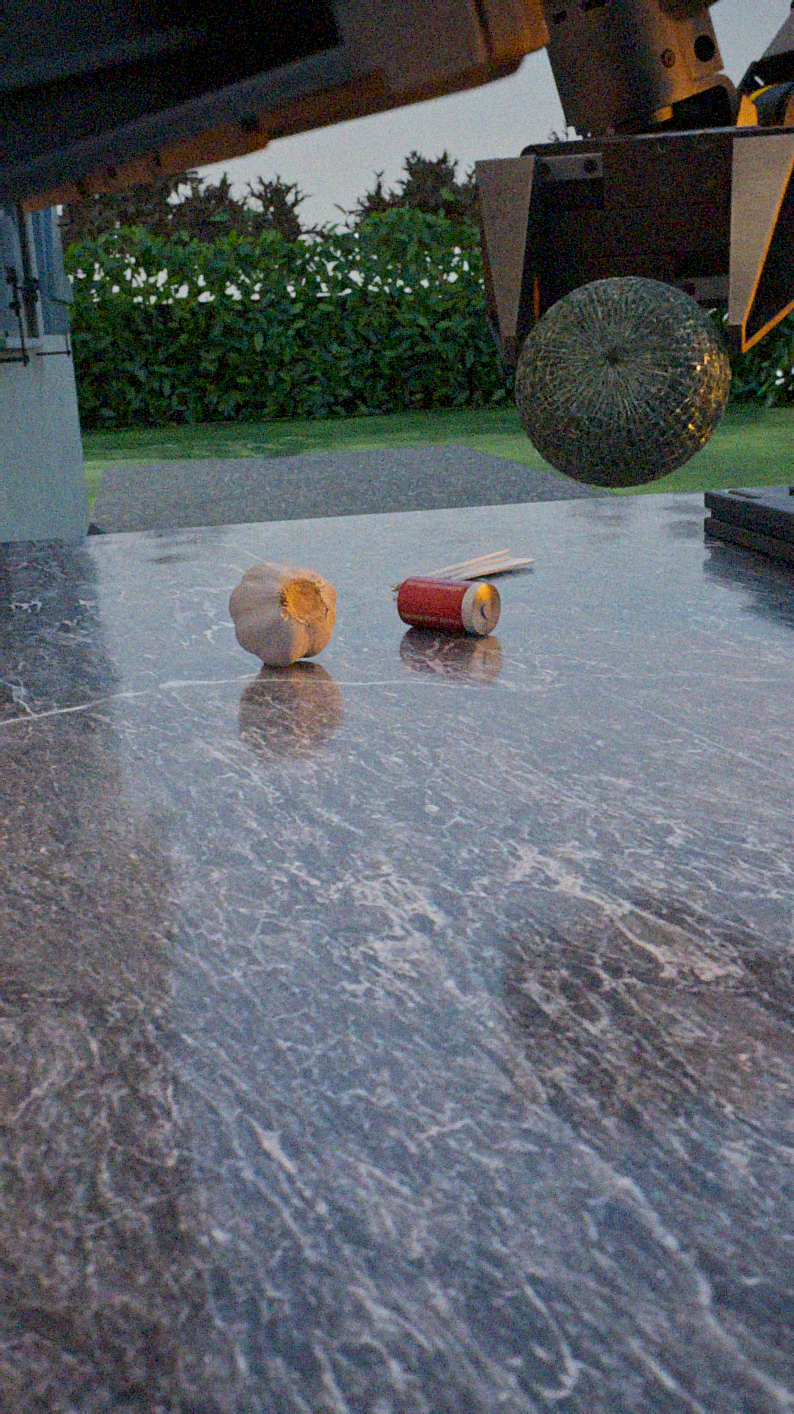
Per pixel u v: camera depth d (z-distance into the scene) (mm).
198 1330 204
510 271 497
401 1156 245
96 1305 210
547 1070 271
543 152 547
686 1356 194
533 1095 263
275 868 381
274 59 136
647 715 510
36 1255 222
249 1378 194
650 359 458
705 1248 216
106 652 657
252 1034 291
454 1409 186
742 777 437
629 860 375
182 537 1024
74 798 448
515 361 490
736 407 13543
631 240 544
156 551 963
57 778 469
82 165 121
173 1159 247
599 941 327
